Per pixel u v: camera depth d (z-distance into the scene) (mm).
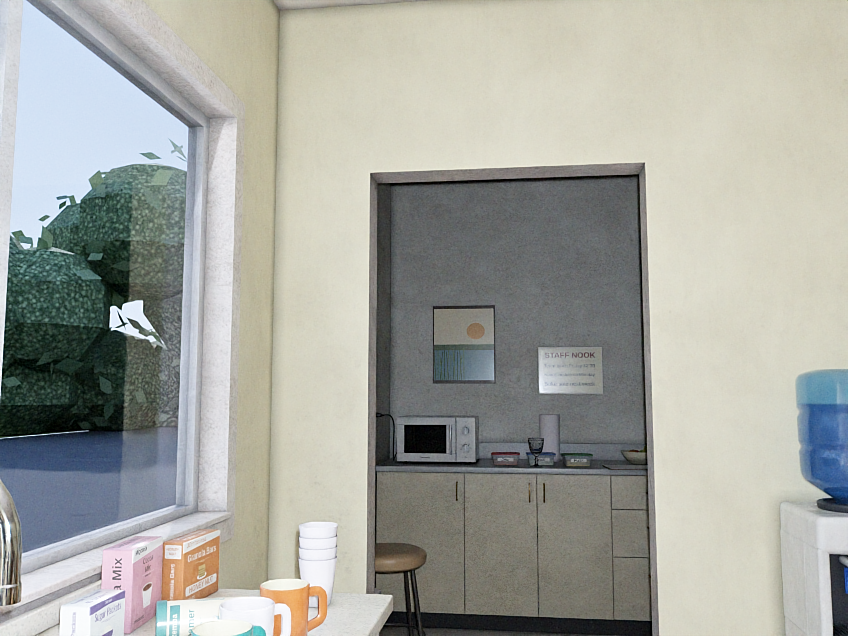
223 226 2315
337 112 2728
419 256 5028
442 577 4239
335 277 2667
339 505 2583
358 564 2555
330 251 2679
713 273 2499
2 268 1412
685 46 2587
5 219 1422
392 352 4987
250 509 2437
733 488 2423
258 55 2565
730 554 2404
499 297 4931
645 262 2588
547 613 4146
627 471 4140
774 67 2540
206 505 2234
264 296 2594
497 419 4853
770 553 2389
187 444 2219
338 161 2709
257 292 2527
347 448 2600
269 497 2618
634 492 4150
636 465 4295
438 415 4758
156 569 1423
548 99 2631
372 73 2725
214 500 2232
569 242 4907
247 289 2436
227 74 2293
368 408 2615
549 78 2638
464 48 2689
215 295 2296
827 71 2516
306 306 2670
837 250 2455
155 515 2012
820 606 2041
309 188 2713
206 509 2233
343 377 2627
